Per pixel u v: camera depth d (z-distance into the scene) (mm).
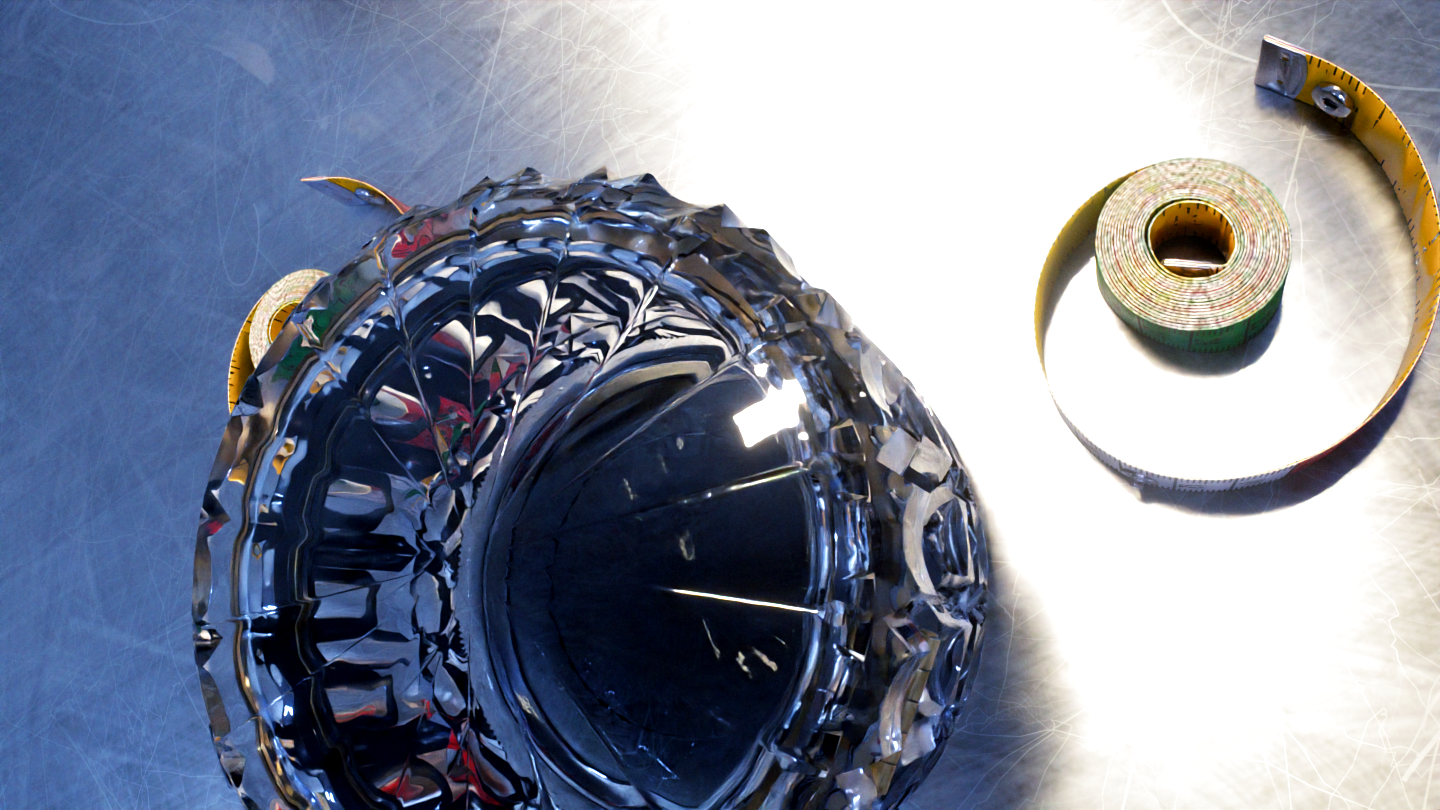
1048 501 213
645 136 263
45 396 330
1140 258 194
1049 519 212
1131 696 201
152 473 307
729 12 260
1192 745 195
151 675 294
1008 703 209
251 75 319
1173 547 202
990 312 224
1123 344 212
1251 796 190
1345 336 197
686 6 265
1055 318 218
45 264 341
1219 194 191
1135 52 221
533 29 282
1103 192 203
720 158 254
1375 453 192
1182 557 202
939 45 238
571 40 276
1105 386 212
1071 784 202
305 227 300
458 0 293
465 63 288
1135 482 198
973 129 232
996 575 214
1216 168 193
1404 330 194
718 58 259
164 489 304
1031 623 210
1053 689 206
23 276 344
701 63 260
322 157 302
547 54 279
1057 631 208
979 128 231
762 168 249
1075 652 206
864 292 235
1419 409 190
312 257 297
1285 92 207
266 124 313
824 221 241
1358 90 189
